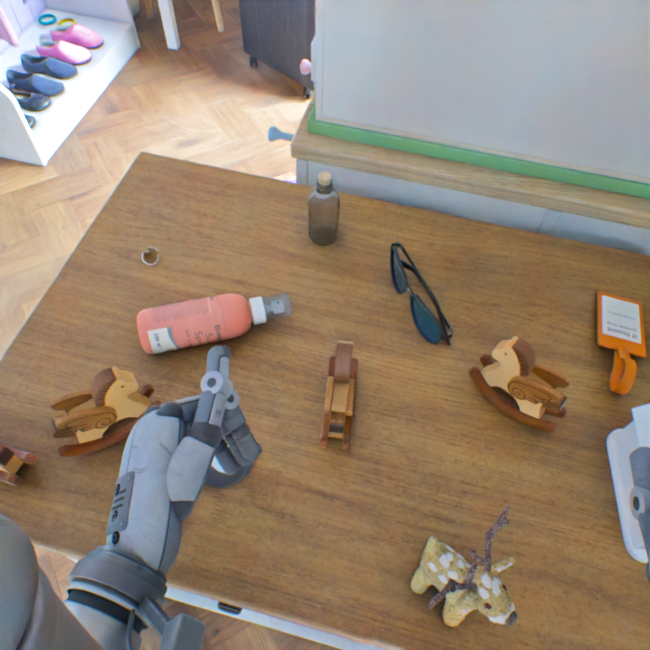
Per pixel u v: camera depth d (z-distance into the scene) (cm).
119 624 34.4
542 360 64.9
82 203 177.5
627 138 68.5
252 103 208.4
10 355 62.8
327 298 68.7
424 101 71.2
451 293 69.7
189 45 227.8
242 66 221.1
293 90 213.7
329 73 71.4
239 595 50.2
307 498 55.2
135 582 35.6
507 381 58.2
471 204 78.9
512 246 74.4
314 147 77.8
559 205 75.0
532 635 49.3
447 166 76.5
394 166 76.7
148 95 208.9
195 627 31.0
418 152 77.2
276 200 77.6
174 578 50.8
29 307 155.2
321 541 53.0
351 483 56.2
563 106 67.2
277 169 189.3
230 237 73.5
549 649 48.8
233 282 69.5
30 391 60.5
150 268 70.3
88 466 56.2
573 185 75.3
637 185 72.9
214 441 41.0
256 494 55.2
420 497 55.6
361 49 67.8
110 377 50.7
